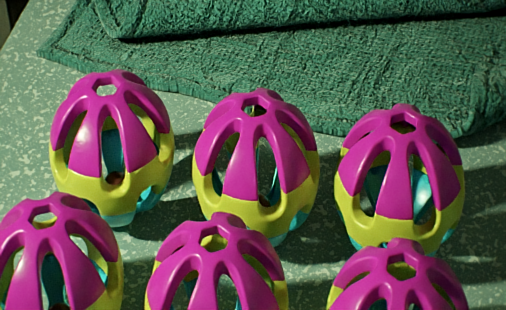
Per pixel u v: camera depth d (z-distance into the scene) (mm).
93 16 848
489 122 738
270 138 633
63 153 666
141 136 649
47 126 766
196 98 784
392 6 820
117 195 650
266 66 802
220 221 576
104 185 649
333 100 771
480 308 642
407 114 635
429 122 631
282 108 643
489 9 829
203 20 813
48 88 796
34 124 768
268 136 634
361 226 628
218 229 575
